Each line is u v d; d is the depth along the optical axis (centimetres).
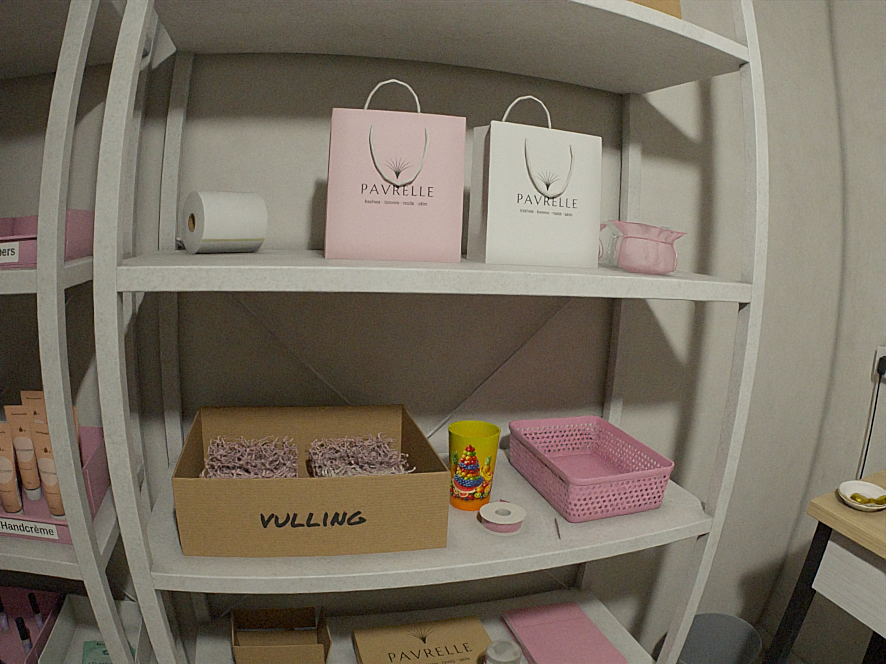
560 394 118.2
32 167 83.3
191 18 68.4
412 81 99.9
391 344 107.3
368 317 105.4
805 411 142.3
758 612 156.7
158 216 92.5
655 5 75.0
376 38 84.8
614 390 116.7
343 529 72.3
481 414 114.3
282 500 69.6
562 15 69.0
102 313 55.7
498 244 80.5
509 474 102.6
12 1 48.7
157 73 87.5
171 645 64.3
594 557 77.8
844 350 138.2
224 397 100.9
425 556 74.1
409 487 73.6
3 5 49.4
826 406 144.9
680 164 117.0
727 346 128.6
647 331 121.3
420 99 100.9
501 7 68.5
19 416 70.1
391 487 73.0
